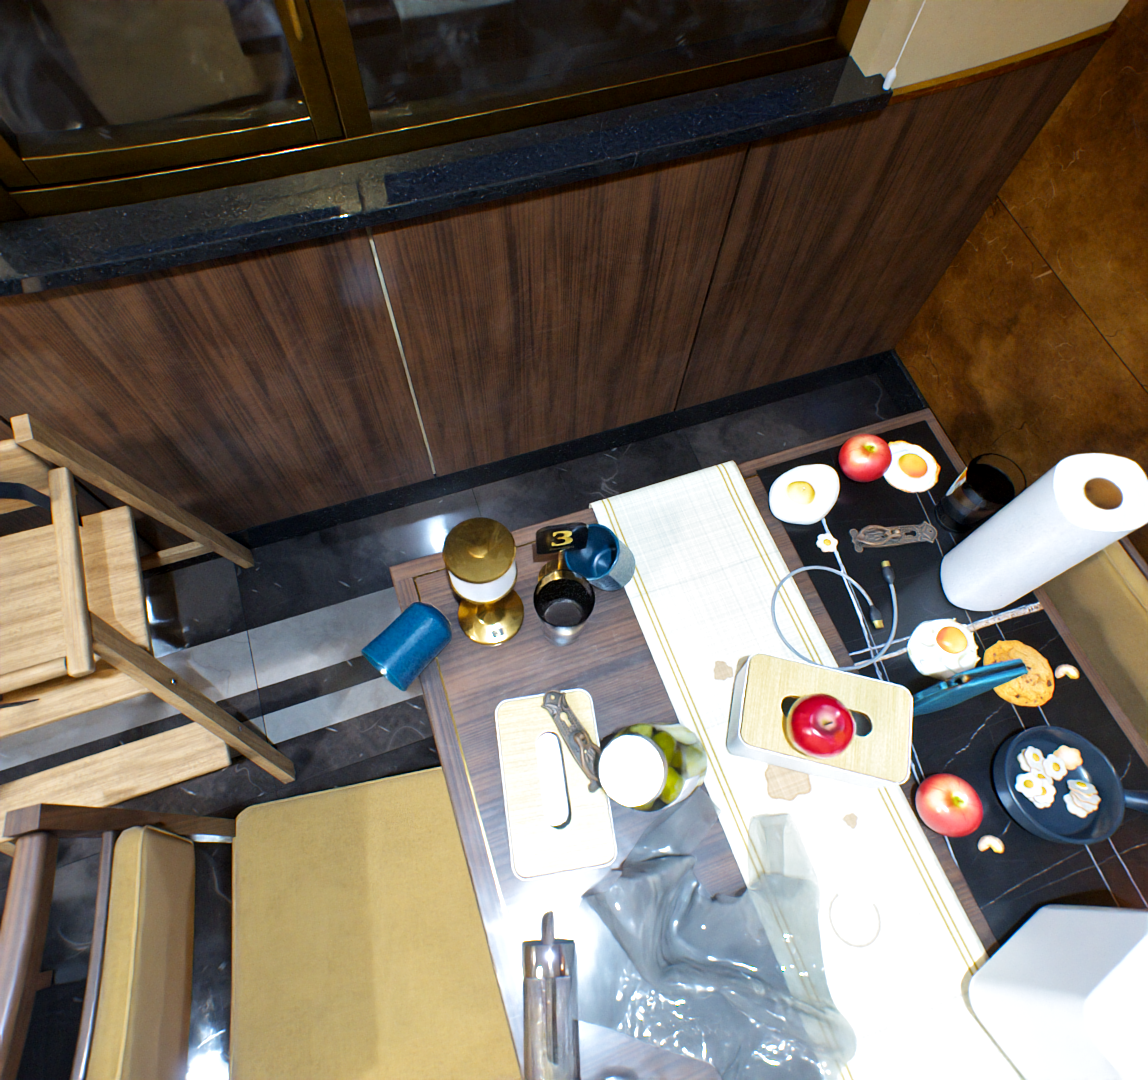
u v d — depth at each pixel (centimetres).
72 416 135.9
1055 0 131.9
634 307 159.7
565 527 96.9
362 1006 115.4
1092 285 153.7
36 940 84.7
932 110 139.9
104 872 93.2
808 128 133.4
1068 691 110.4
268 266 121.2
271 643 185.2
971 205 168.6
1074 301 158.2
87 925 161.1
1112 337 152.8
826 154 140.2
